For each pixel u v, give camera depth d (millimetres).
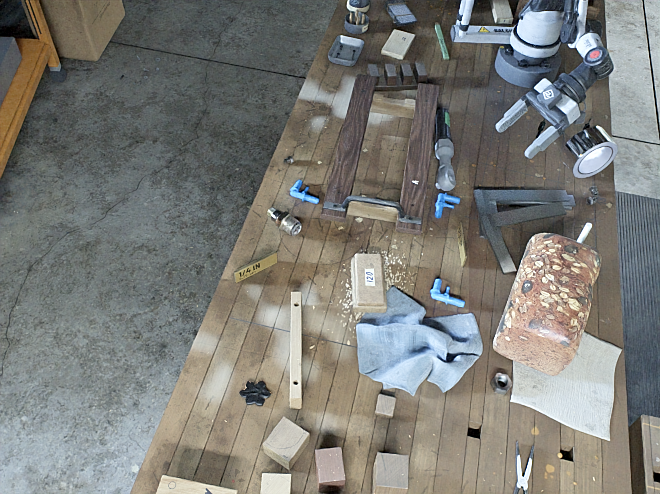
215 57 3046
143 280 2242
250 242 1254
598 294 1214
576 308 1042
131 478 1822
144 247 2331
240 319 1145
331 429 1027
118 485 1809
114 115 2763
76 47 2935
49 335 2092
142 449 1875
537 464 1007
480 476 991
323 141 1441
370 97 1464
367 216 1303
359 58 1638
